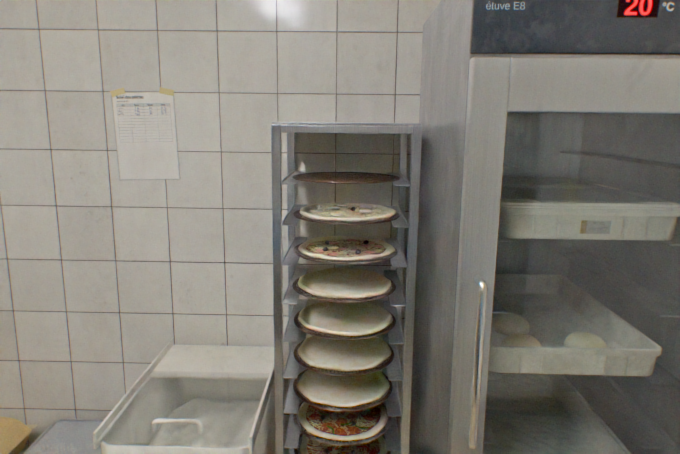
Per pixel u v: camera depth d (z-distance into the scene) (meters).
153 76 1.791
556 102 0.995
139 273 1.930
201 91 1.797
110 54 1.781
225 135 1.824
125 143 1.836
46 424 2.062
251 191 1.860
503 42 1.003
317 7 1.734
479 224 1.044
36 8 1.758
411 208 1.443
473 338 1.092
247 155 1.835
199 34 1.760
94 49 1.779
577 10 0.988
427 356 1.495
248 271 1.918
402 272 1.842
